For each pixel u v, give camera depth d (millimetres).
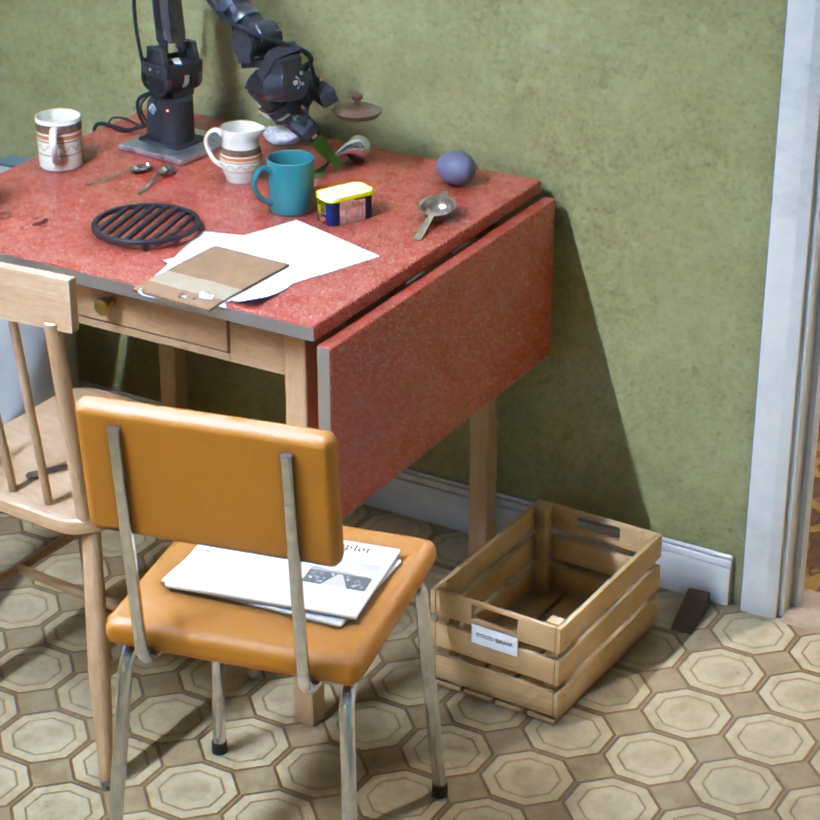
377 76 3902
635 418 3898
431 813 3360
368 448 3358
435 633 3646
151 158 3865
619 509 3991
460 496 4150
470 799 3394
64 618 3882
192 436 2731
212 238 3507
